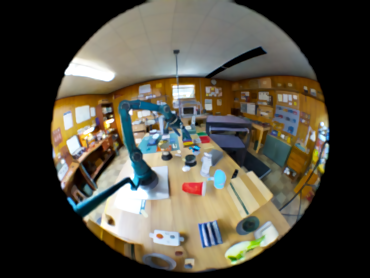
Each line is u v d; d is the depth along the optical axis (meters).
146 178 0.365
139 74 1.614
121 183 0.198
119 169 1.580
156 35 0.464
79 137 0.755
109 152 1.837
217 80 2.820
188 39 0.656
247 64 1.178
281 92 1.094
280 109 1.244
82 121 0.923
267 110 1.714
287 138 1.118
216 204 0.293
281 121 1.326
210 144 0.864
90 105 1.208
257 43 0.386
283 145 1.106
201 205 0.300
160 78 2.398
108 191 0.115
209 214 0.249
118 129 2.647
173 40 0.649
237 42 0.562
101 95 1.690
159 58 1.113
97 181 0.954
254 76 1.774
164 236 0.129
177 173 0.518
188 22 0.307
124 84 1.917
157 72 1.819
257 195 0.212
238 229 0.137
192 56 1.194
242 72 1.742
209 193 0.361
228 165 0.545
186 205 0.305
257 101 2.084
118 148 2.528
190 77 2.604
